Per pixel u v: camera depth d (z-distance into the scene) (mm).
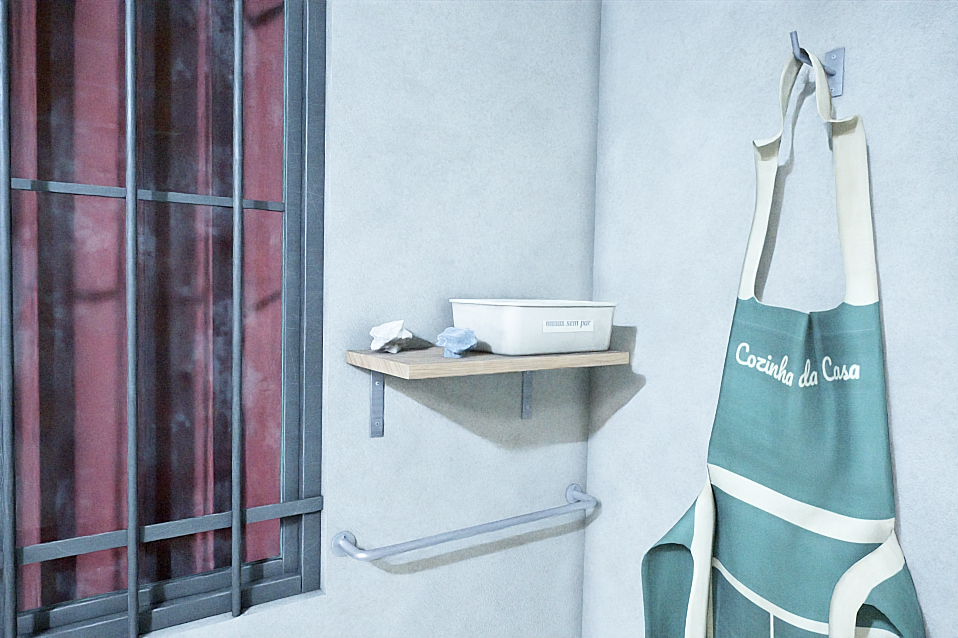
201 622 861
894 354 798
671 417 1071
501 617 1134
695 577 923
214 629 859
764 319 863
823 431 813
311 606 934
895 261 796
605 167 1185
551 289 1158
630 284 1140
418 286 1005
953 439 748
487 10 1049
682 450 1054
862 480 750
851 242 777
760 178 880
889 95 799
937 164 758
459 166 1035
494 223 1080
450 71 1016
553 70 1133
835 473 797
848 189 780
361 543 974
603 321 995
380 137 955
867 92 820
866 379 755
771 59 923
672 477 1071
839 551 772
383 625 1002
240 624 878
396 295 984
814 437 815
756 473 892
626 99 1143
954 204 745
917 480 779
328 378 930
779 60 914
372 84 944
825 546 782
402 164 978
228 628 869
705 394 1018
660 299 1087
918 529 778
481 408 1085
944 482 756
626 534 1154
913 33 777
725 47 983
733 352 915
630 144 1137
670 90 1066
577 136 1173
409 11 971
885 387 750
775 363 841
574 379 1201
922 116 770
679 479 1060
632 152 1133
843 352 781
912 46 778
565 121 1155
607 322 1001
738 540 897
